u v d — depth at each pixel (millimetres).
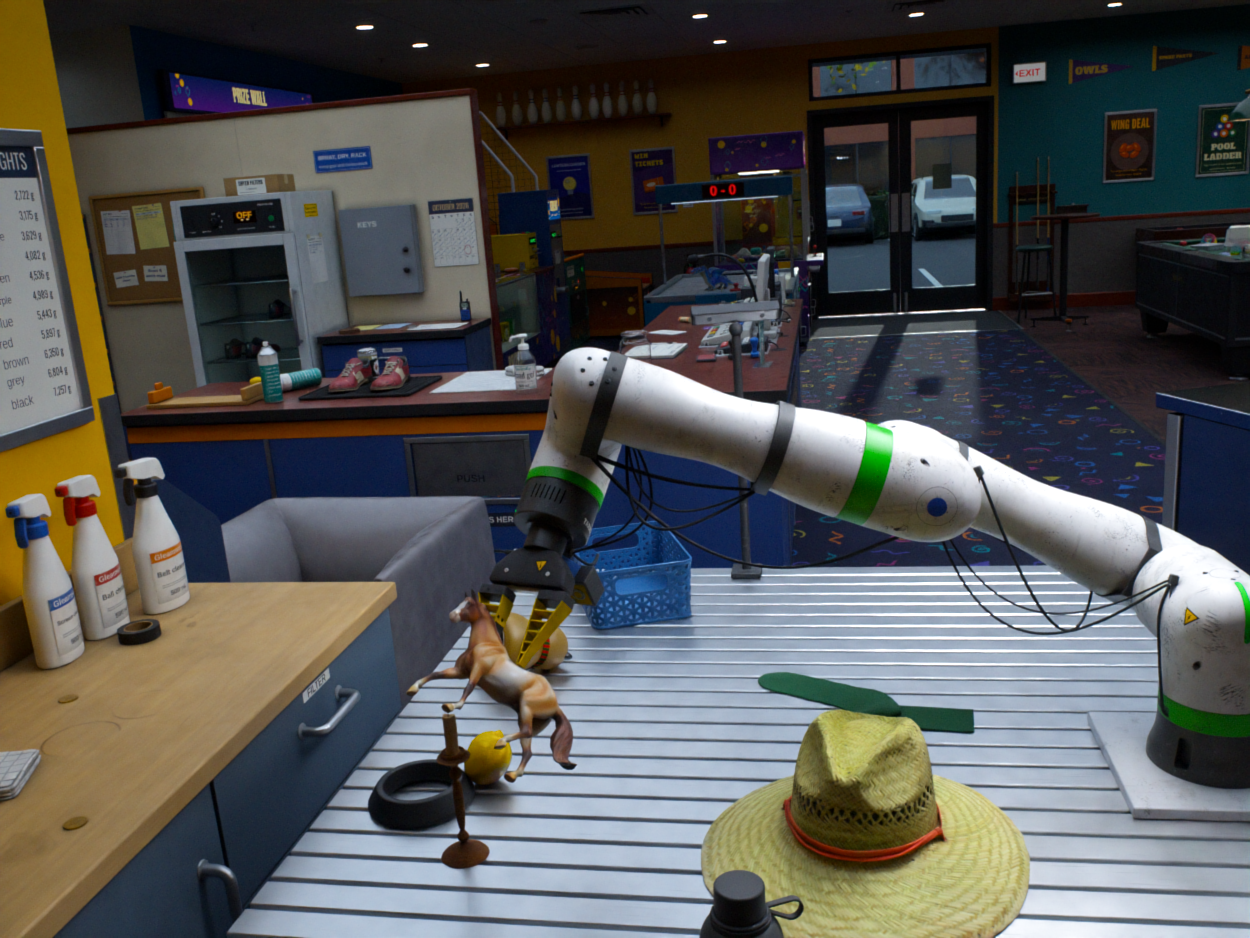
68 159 1873
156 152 6324
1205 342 9031
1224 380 7500
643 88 11986
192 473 3923
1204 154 11165
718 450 1326
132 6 6944
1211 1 10418
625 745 1602
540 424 3641
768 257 4613
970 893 1181
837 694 1705
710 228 12242
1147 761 1424
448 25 8663
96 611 1754
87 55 7653
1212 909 1160
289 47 9161
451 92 5927
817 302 12315
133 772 1328
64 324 1842
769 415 1325
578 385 1309
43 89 1815
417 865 1347
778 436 1306
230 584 1990
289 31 8377
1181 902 1175
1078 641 1833
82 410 1872
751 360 4054
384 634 1926
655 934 1190
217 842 1392
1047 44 11172
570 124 12223
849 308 12308
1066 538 1497
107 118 7745
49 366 1804
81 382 1871
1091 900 1190
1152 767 1410
